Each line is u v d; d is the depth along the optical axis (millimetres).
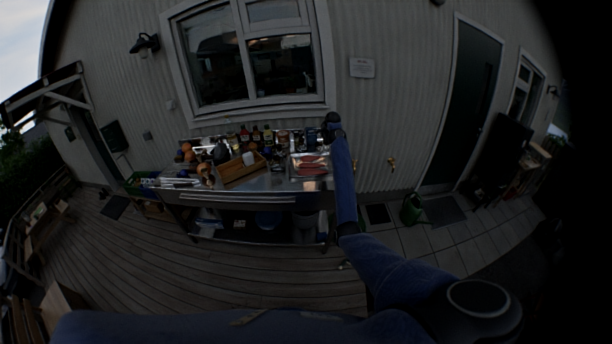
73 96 1436
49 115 1838
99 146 2237
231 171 1100
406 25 575
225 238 1420
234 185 997
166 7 801
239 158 1148
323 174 927
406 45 672
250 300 1074
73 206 2527
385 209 1486
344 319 164
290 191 879
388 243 1164
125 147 1720
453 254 697
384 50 764
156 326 83
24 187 1717
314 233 1303
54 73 786
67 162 2898
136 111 1462
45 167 2573
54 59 1004
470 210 882
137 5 753
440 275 98
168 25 881
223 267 1374
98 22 795
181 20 906
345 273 1093
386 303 144
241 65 6226
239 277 1272
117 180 2752
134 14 811
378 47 762
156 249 1582
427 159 1134
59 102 1395
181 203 1179
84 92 1308
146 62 1123
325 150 1129
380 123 1106
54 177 2958
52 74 763
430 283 98
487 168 660
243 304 1047
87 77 1217
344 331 94
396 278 161
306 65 10709
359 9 643
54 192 2315
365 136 1203
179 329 85
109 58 1073
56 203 1917
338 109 1148
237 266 1381
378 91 957
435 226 1034
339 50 874
